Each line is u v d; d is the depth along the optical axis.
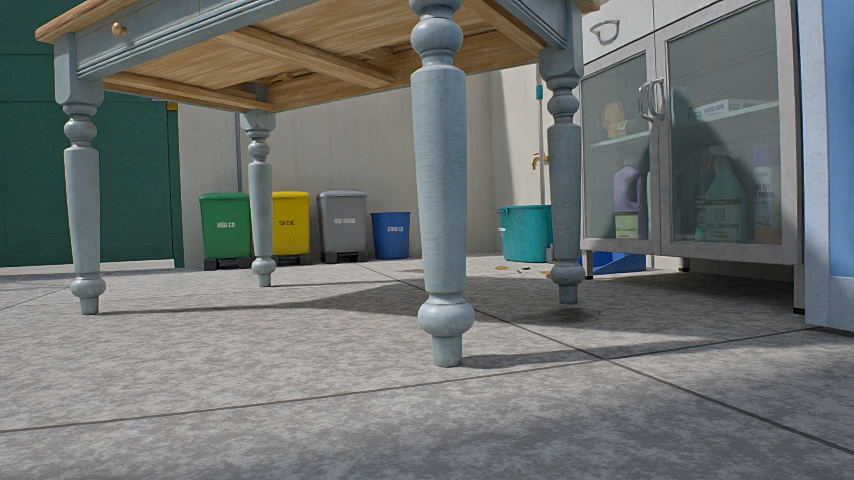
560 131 1.283
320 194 2.905
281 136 3.107
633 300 1.336
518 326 1.075
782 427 0.517
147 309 1.454
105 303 1.596
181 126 2.943
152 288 1.969
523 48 1.370
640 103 1.411
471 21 1.172
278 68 1.473
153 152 2.907
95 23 1.264
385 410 0.622
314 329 1.115
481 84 3.474
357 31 1.210
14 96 2.687
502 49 1.401
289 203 2.837
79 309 1.485
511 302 1.380
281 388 0.717
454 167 0.770
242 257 2.748
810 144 0.904
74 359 0.900
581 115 1.754
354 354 0.893
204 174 2.987
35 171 2.732
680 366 0.749
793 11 1.030
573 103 1.282
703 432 0.519
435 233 0.775
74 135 1.348
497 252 3.356
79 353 0.944
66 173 1.349
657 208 1.431
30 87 2.712
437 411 0.613
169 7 1.099
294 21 1.131
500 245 3.452
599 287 1.598
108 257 2.849
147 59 1.208
